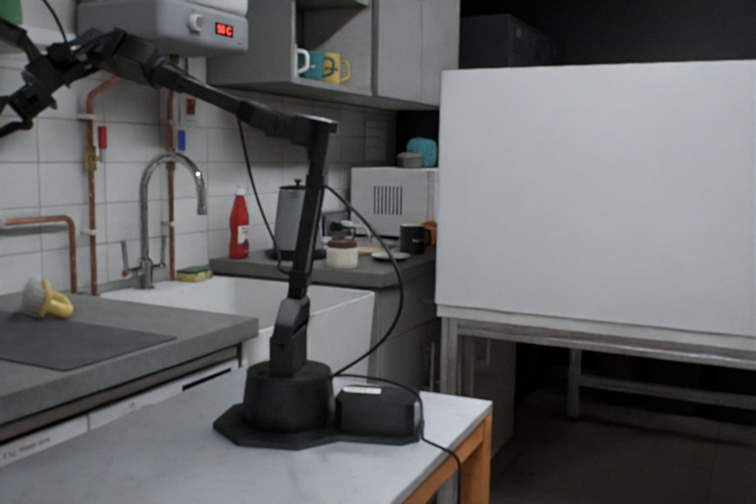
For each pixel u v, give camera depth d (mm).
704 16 3824
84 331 1357
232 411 1168
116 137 1994
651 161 1814
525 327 2004
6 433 1040
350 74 2682
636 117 1819
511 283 1993
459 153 2020
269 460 1006
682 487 2908
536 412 3754
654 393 3453
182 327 1416
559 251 1930
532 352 3963
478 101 1984
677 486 2917
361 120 3188
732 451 3277
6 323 1409
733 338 1778
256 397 1088
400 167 3007
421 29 2947
